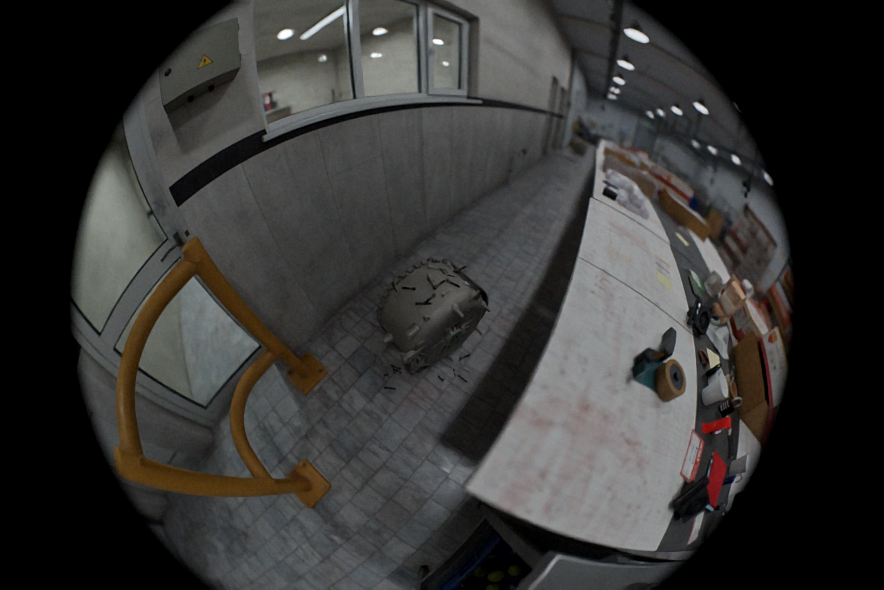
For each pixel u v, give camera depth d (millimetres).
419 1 485
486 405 1154
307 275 1191
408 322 981
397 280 1041
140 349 253
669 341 377
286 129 620
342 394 1193
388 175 1308
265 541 505
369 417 1116
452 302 958
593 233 744
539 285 1703
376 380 1255
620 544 135
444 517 770
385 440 1038
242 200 661
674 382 302
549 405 370
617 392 364
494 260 1884
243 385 801
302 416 1087
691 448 208
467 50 1079
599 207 921
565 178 3513
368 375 1273
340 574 478
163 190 340
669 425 278
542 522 227
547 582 129
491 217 2338
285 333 1219
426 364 1149
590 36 1445
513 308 1565
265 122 595
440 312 941
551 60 2049
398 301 1026
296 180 839
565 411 358
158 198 338
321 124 755
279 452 925
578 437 321
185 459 661
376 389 1220
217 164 473
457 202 2219
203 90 197
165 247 464
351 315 1546
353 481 881
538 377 408
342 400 1170
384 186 1336
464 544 545
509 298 1622
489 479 294
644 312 495
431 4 543
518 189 2899
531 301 1602
